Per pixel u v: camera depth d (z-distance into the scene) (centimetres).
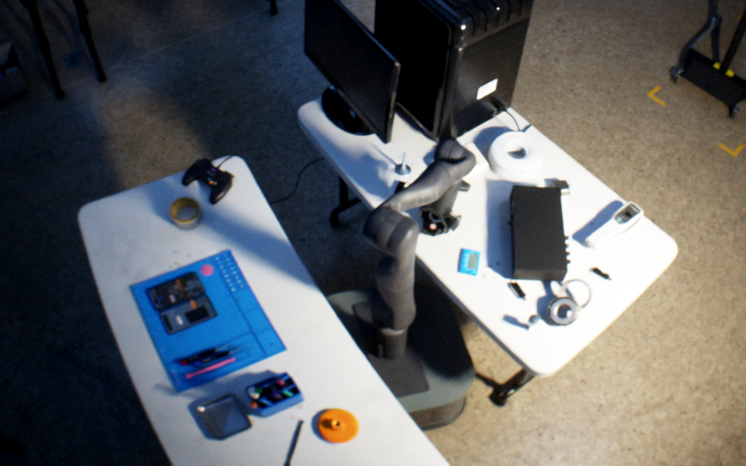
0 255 176.2
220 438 102.7
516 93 311.1
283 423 110.9
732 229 246.3
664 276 224.8
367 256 222.1
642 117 305.2
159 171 237.1
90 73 277.0
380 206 121.8
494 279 155.1
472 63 176.8
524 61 333.0
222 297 136.9
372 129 184.3
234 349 125.0
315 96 291.7
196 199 161.9
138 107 265.2
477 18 167.8
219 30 322.2
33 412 126.3
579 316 146.6
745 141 295.4
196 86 284.3
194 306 132.3
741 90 308.3
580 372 187.1
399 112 204.9
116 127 251.9
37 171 218.2
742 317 206.2
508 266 159.1
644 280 157.3
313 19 197.9
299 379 122.1
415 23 179.1
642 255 164.8
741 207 257.5
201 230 153.4
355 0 361.0
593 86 321.8
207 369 117.7
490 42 177.7
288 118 277.1
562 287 149.7
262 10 342.0
